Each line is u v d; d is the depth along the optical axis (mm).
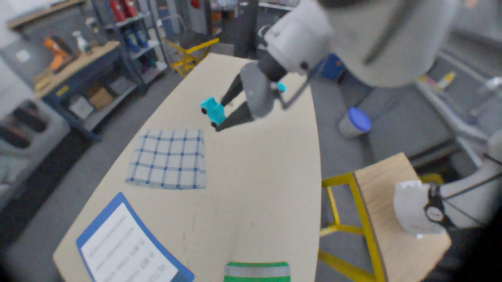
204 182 290
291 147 368
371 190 205
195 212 232
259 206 246
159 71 1725
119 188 242
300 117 458
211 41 1299
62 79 542
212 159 344
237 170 321
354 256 305
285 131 415
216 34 3291
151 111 1326
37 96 377
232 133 413
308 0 119
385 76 63
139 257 127
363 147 934
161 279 103
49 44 479
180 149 355
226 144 383
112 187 238
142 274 101
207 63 746
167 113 466
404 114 536
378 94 872
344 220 512
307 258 137
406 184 168
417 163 324
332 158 913
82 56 804
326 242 435
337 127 1162
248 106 173
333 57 1486
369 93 1023
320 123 1221
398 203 141
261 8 1852
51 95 483
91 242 113
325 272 290
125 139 1029
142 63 1640
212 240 185
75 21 719
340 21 61
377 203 173
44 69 549
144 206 223
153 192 255
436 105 285
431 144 276
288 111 482
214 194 270
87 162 762
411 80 52
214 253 163
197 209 239
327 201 651
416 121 421
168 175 291
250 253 163
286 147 369
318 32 116
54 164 507
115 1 861
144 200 235
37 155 405
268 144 381
